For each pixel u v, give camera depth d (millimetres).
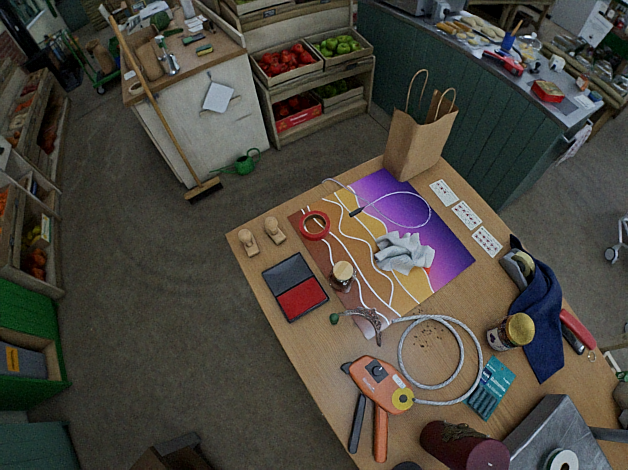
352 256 694
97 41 2313
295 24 1579
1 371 910
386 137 2136
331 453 1219
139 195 1969
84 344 1453
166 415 1292
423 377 565
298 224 737
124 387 1348
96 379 1357
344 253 698
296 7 1482
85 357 1415
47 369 1264
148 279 1657
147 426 1255
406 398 510
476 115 1484
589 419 474
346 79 2198
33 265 1517
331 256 695
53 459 930
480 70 1274
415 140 640
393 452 497
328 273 676
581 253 1650
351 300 646
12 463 697
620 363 1275
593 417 475
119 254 1743
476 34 1392
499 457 302
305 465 1192
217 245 1753
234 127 1770
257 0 1324
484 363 569
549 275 584
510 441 450
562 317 560
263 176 1987
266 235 729
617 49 1544
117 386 1348
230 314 1556
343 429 524
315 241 714
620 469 398
